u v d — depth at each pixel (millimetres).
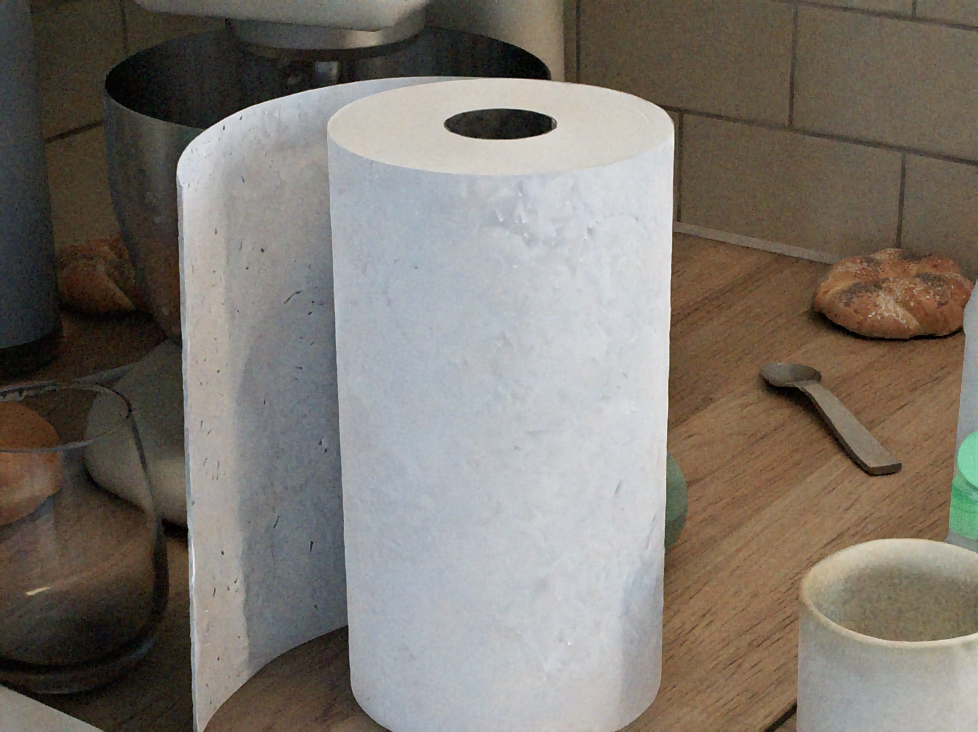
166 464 1063
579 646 889
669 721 925
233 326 892
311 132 902
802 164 1399
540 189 804
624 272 835
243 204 883
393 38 1017
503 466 848
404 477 862
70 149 1385
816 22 1359
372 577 895
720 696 943
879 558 887
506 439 844
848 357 1274
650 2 1415
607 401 852
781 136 1400
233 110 1145
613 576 886
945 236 1364
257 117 879
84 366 1258
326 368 944
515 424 842
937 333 1299
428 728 905
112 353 1275
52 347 1249
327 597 983
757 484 1126
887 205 1378
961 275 1340
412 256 821
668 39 1418
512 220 808
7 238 1204
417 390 843
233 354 896
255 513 934
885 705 834
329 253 926
